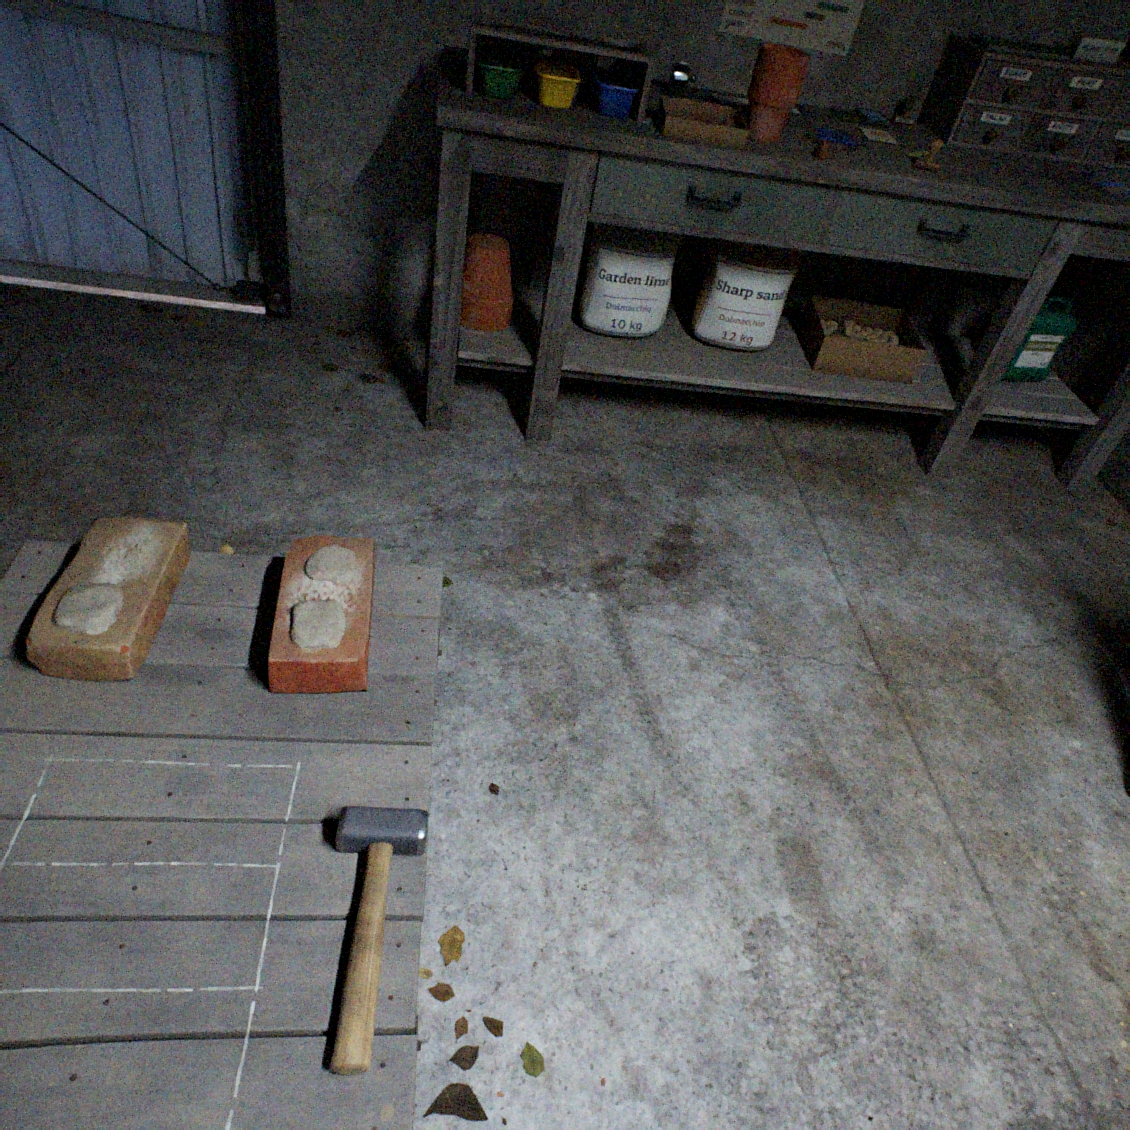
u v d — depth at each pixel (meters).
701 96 2.361
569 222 2.103
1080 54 2.344
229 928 0.896
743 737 1.788
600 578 2.088
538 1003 1.331
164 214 2.625
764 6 2.332
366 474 2.247
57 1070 0.786
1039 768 1.859
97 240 2.659
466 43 2.336
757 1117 1.265
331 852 0.974
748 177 2.070
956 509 2.576
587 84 2.131
